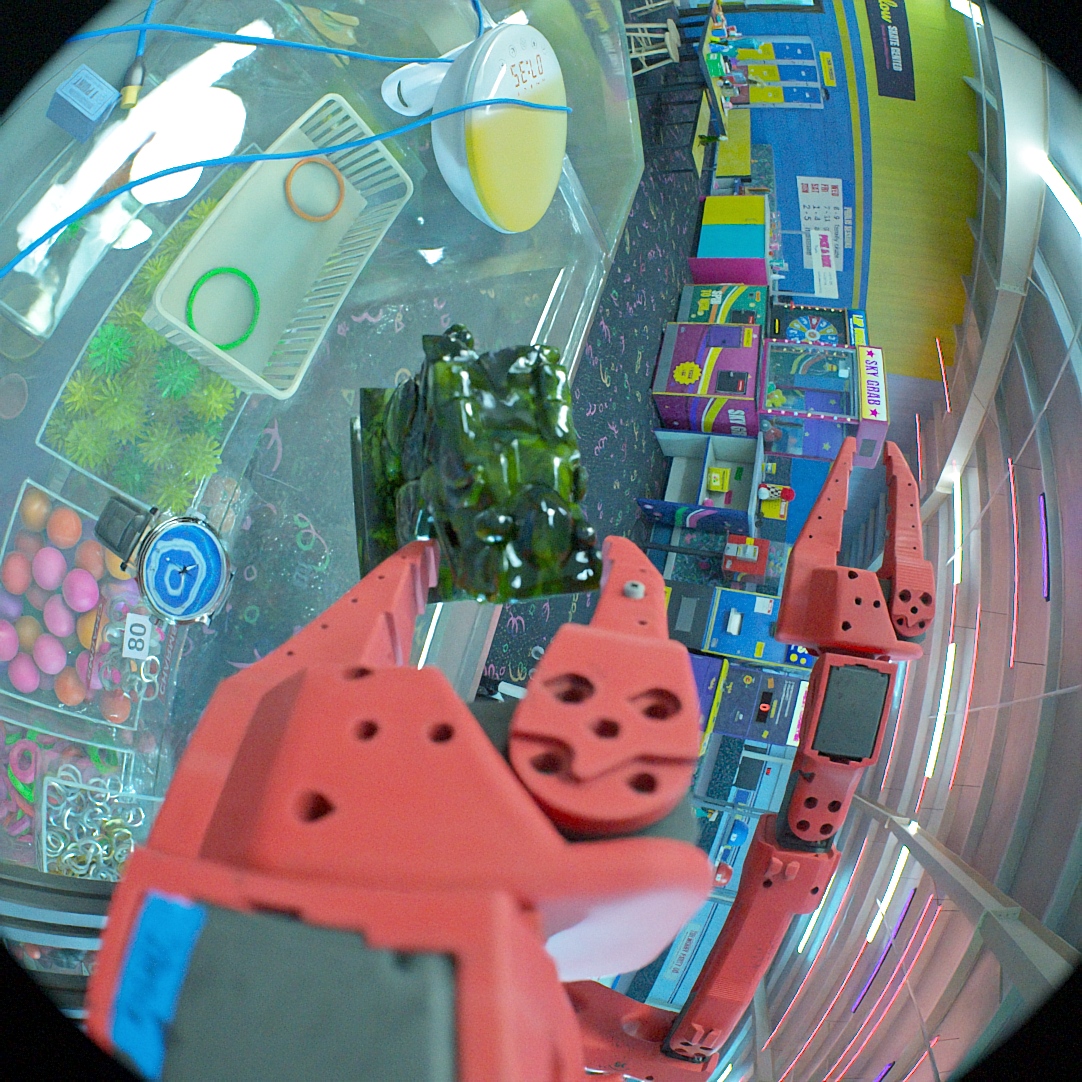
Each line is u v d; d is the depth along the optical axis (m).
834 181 5.919
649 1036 0.159
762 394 3.555
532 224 0.339
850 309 3.782
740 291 4.075
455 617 0.407
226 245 0.285
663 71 3.551
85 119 0.122
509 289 1.999
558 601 2.840
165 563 0.140
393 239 1.386
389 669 0.058
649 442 3.970
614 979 3.045
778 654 3.054
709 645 3.271
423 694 0.053
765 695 3.157
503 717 0.060
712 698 3.083
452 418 0.108
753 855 0.158
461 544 0.110
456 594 0.147
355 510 0.197
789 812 0.156
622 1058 0.135
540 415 0.122
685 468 4.239
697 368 3.681
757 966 0.134
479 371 0.121
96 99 0.117
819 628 0.175
